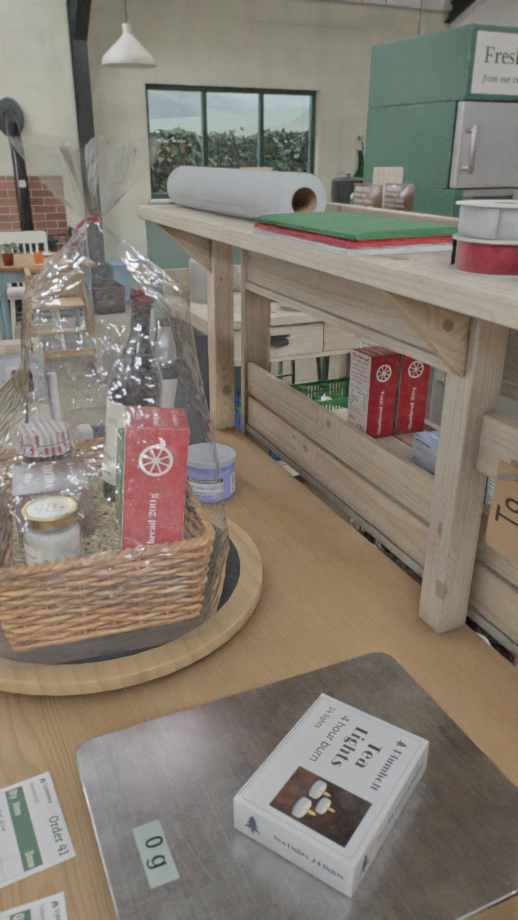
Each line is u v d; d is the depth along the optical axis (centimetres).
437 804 63.7
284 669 84.8
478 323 74.5
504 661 86.3
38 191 702.7
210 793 64.8
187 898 55.6
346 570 104.9
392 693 76.8
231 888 56.4
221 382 153.6
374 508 115.1
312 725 67.6
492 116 286.0
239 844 60.0
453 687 82.0
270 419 148.1
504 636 90.8
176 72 714.1
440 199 300.4
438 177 299.2
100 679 78.1
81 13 625.6
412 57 301.8
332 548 110.8
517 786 69.2
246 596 92.7
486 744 74.1
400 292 63.7
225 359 151.9
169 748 69.6
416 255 72.3
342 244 75.0
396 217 89.1
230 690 81.5
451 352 75.9
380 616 94.6
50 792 68.4
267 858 58.8
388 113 323.2
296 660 86.3
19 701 79.7
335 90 787.1
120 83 697.3
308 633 91.2
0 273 482.5
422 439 135.9
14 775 70.3
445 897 55.8
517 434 75.0
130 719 77.2
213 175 115.4
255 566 99.4
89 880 60.2
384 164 332.3
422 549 104.4
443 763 68.0
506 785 65.7
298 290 127.0
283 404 140.9
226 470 123.8
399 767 63.0
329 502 323.9
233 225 101.3
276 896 55.8
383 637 90.5
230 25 718.0
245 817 59.9
